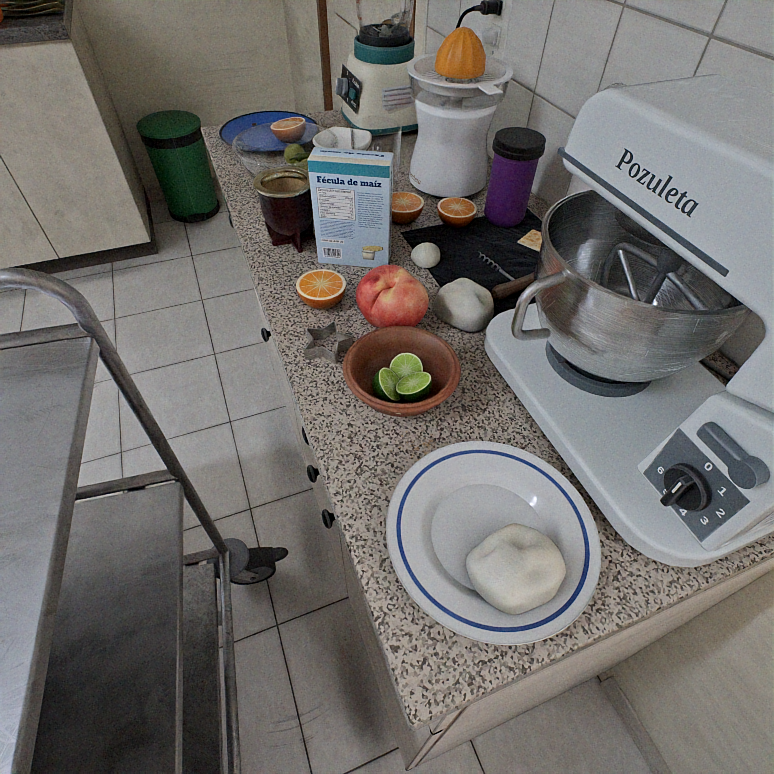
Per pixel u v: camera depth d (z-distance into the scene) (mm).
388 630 419
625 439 512
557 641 415
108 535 811
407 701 385
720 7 538
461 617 410
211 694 973
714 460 397
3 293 2104
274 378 1812
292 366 619
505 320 632
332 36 1801
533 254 789
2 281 547
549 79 807
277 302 701
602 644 484
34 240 2013
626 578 451
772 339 330
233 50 2298
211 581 1118
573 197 526
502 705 591
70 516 469
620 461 495
